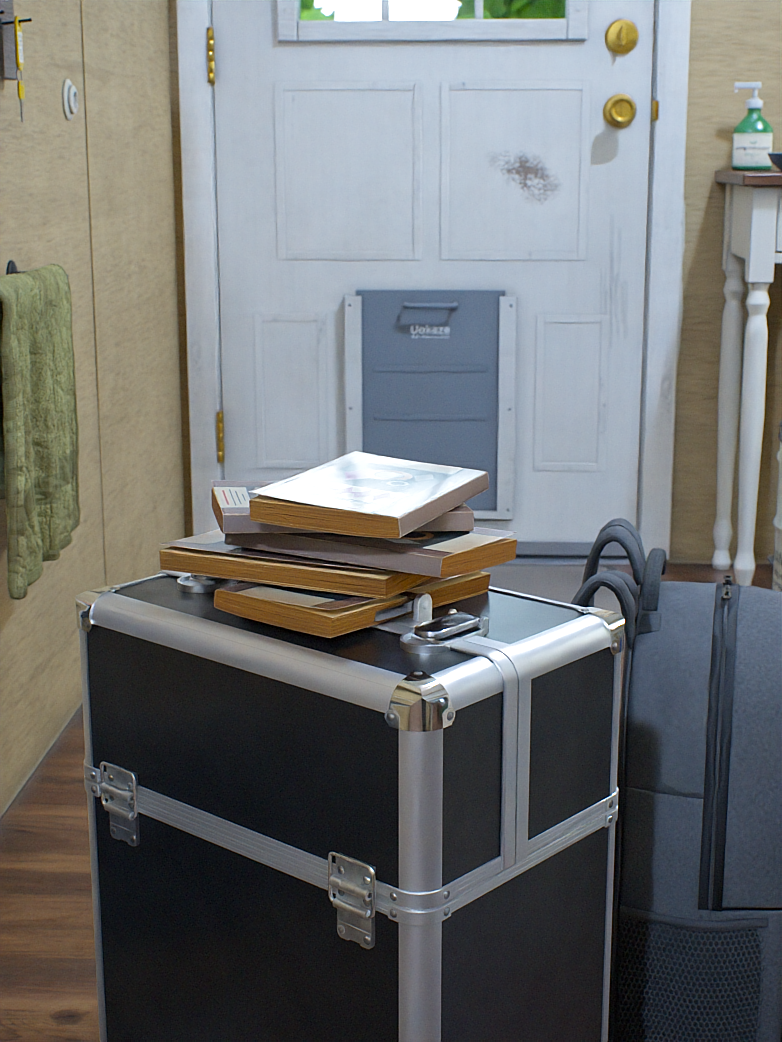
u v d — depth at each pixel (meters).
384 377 3.199
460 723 0.966
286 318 3.196
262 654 1.025
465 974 1.011
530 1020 1.080
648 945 1.339
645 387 3.191
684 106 3.047
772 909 1.619
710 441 3.211
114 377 2.651
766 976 1.330
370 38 3.052
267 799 1.042
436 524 1.092
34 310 1.839
